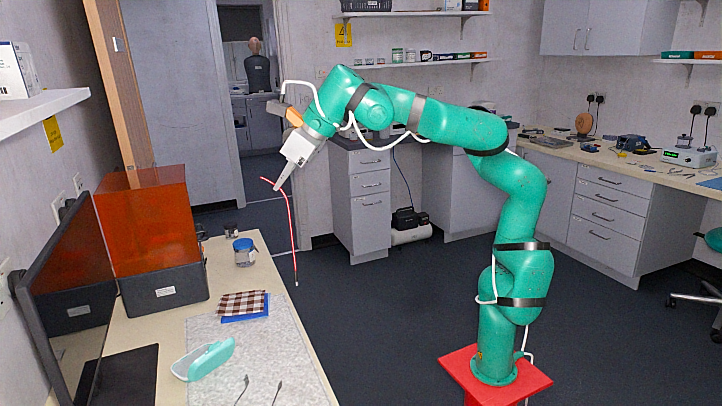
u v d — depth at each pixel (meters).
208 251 1.607
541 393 1.854
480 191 3.179
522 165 0.885
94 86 2.074
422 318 2.392
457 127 0.850
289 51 2.724
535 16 3.400
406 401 1.841
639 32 2.497
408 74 3.124
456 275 2.819
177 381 0.976
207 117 3.802
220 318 1.194
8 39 1.115
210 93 3.748
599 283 2.662
